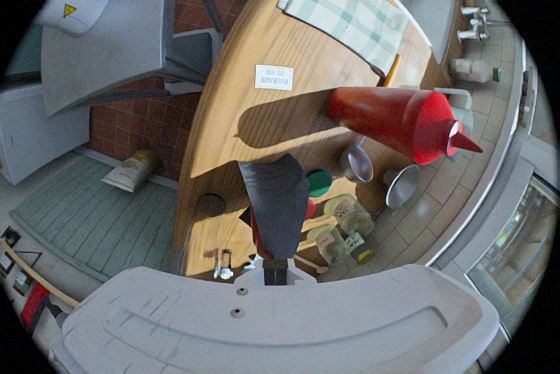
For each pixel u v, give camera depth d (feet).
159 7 0.379
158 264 2.025
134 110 2.834
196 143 0.841
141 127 3.091
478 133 0.597
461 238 0.767
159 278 0.218
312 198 1.182
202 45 1.949
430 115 0.285
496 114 0.401
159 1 0.357
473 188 0.626
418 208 1.091
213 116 0.783
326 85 0.779
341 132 0.942
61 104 0.419
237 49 0.622
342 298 0.187
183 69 0.841
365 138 0.988
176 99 2.985
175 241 1.216
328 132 0.931
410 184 1.102
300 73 0.731
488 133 0.502
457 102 0.779
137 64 0.519
